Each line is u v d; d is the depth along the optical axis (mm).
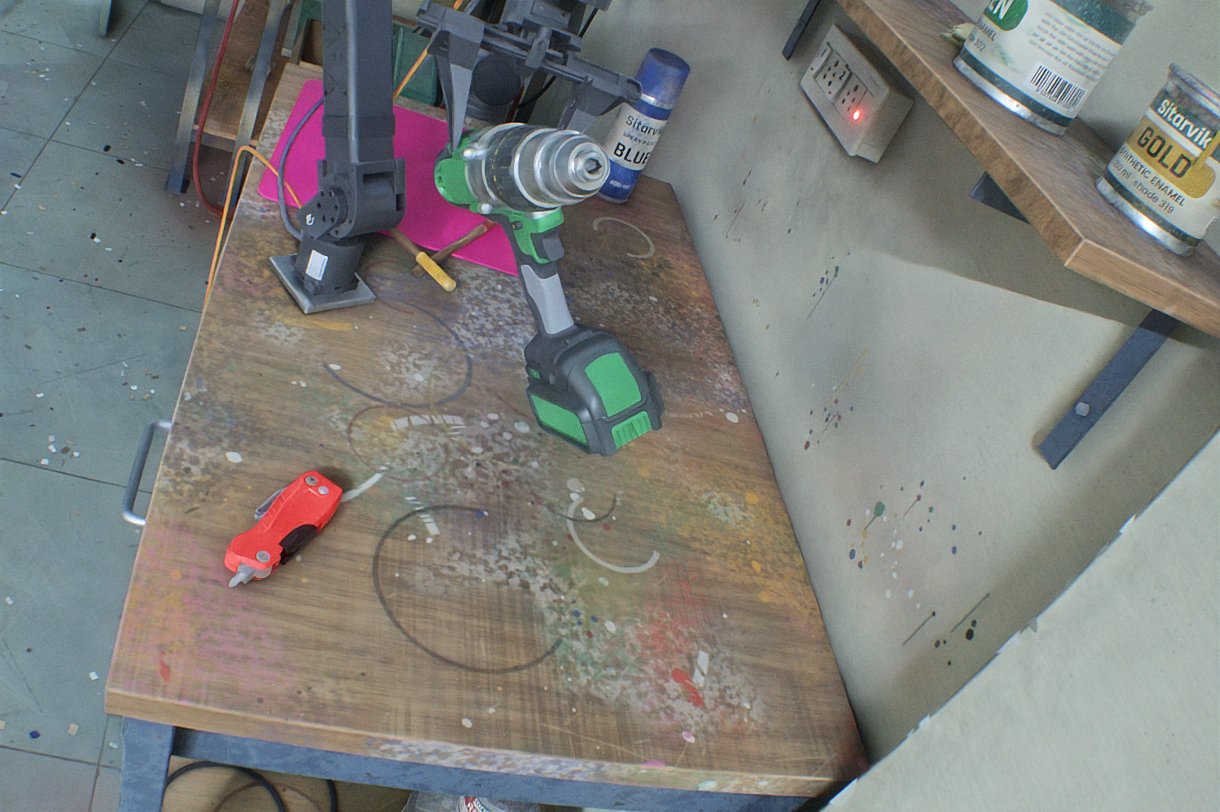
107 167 2422
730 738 772
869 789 709
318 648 683
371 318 984
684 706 778
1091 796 522
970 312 847
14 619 1454
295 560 731
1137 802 491
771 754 775
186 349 2068
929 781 652
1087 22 553
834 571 953
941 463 842
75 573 1567
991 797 595
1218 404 585
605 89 677
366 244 1076
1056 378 733
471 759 685
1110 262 449
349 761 749
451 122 682
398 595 747
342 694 663
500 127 652
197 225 2399
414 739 661
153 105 2727
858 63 1039
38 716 1359
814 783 779
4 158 2276
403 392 922
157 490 722
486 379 987
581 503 909
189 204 2449
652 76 1282
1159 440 626
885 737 821
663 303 1243
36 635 1453
